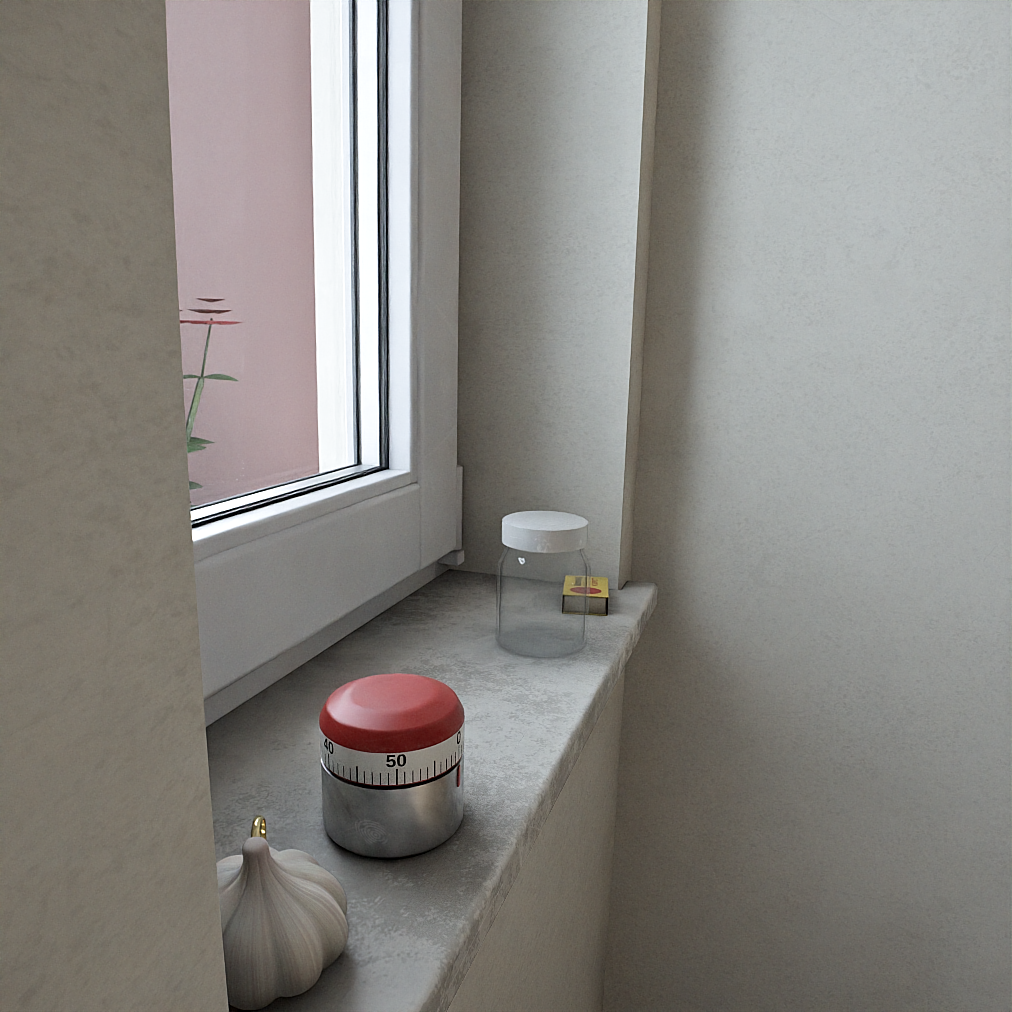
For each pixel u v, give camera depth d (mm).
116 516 151
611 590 684
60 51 129
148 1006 170
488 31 632
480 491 713
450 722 324
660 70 650
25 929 138
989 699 659
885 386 640
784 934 762
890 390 639
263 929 240
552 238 648
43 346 132
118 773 157
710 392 687
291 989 241
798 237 640
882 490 656
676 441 705
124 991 163
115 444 149
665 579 733
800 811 733
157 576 163
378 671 506
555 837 544
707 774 757
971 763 673
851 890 731
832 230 631
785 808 737
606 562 687
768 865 754
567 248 645
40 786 139
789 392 666
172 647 169
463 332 689
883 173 610
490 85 640
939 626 661
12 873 135
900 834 706
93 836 152
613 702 719
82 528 144
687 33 637
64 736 144
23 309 128
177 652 171
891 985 736
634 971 827
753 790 744
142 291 152
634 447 699
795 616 700
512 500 705
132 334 151
